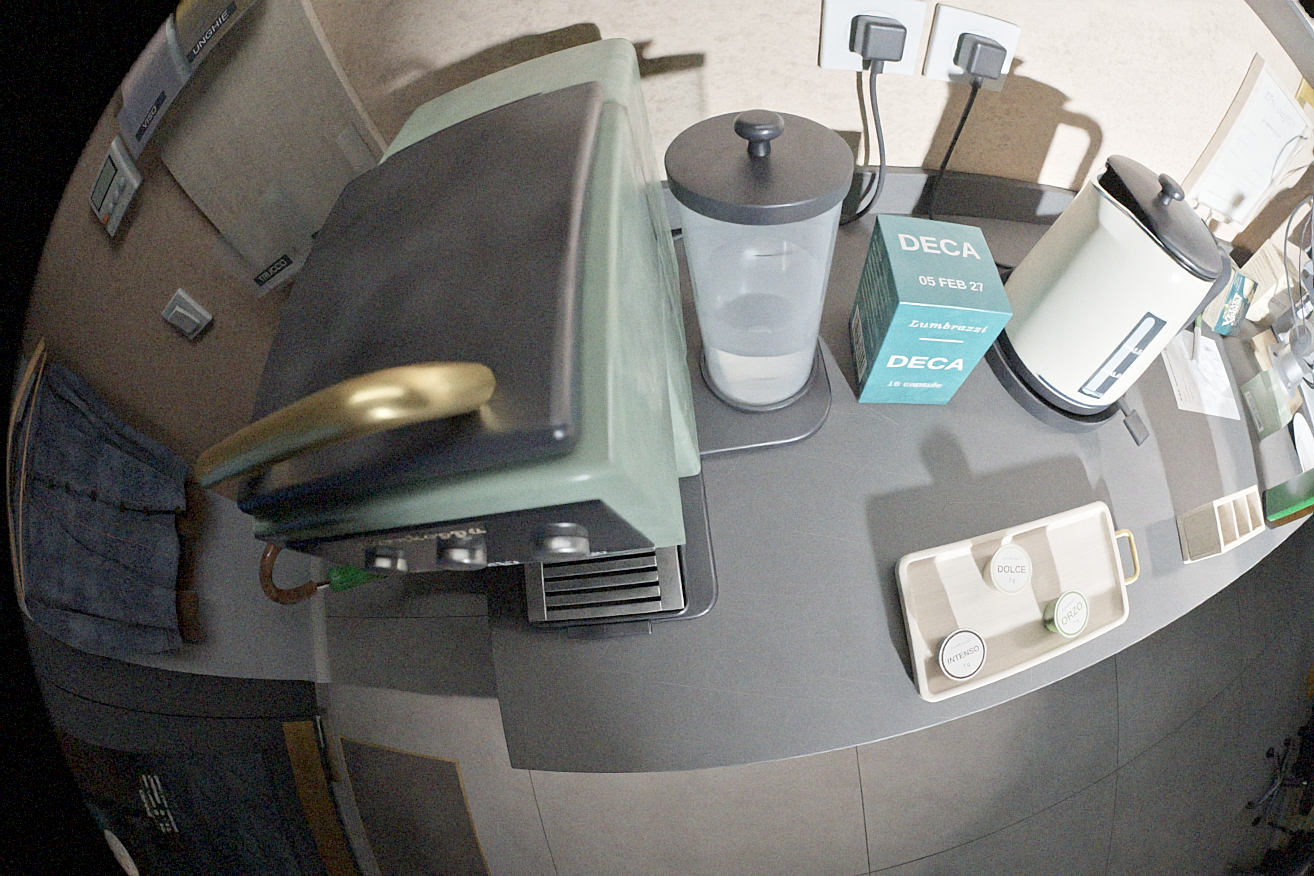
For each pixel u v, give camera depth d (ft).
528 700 1.045
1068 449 1.195
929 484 1.181
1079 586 1.057
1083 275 0.833
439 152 0.414
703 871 3.200
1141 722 3.292
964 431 1.221
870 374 1.104
